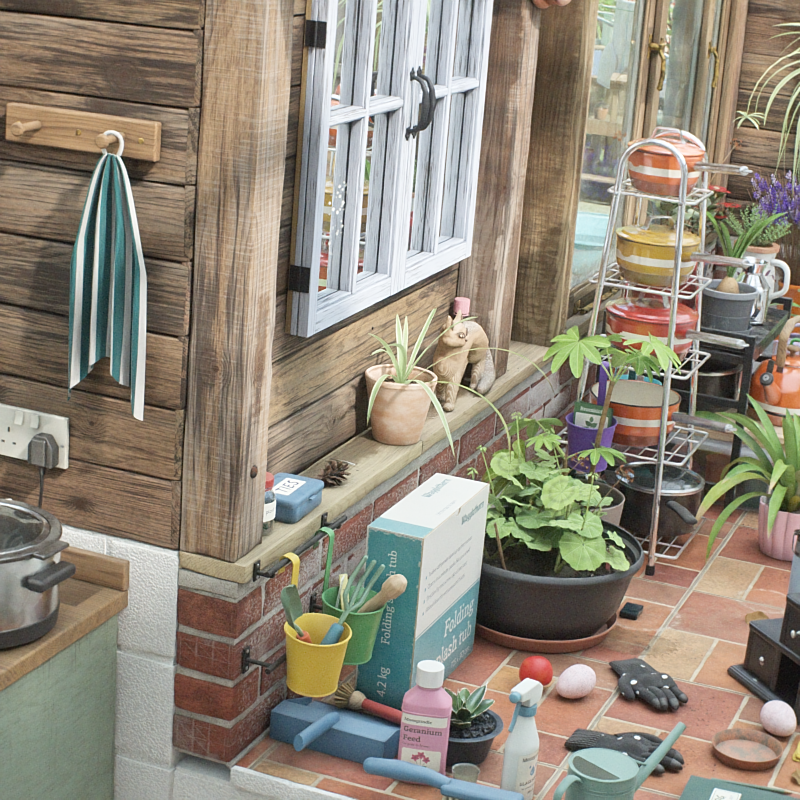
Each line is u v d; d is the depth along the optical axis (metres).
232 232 2.761
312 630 3.034
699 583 3.928
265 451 2.939
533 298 4.286
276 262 2.847
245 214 2.745
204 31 2.703
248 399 2.843
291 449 3.291
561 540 3.467
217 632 2.952
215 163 2.743
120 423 2.924
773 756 3.174
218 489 2.883
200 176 2.759
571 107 4.136
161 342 2.856
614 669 3.461
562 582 3.433
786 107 5.728
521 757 2.919
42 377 2.959
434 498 3.320
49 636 2.793
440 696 2.961
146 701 3.041
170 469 2.909
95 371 2.917
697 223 4.538
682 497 4.023
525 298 4.294
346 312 3.293
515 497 3.708
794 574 3.573
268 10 2.657
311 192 3.080
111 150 2.782
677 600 3.830
